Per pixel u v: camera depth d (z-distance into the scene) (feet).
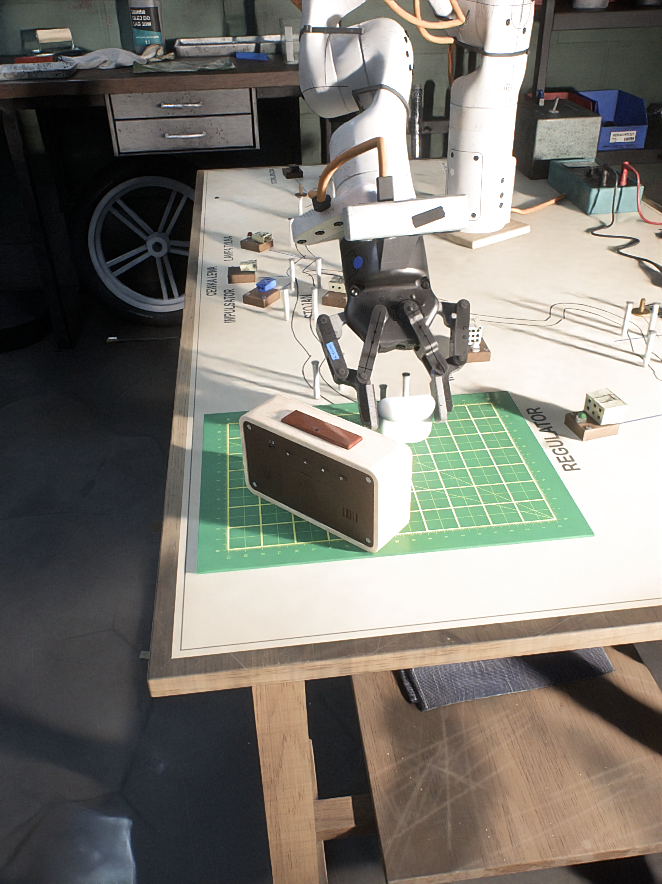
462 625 1.685
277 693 2.315
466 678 3.508
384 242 1.962
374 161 2.169
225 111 7.457
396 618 1.706
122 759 4.365
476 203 3.625
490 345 2.800
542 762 3.194
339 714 4.584
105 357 8.505
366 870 3.823
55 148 8.234
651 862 3.827
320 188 1.985
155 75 7.182
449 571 1.826
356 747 4.398
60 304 8.405
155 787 4.218
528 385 2.552
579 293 3.174
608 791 3.081
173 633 1.683
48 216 9.666
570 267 3.415
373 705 3.445
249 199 4.377
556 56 9.361
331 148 2.259
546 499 2.034
